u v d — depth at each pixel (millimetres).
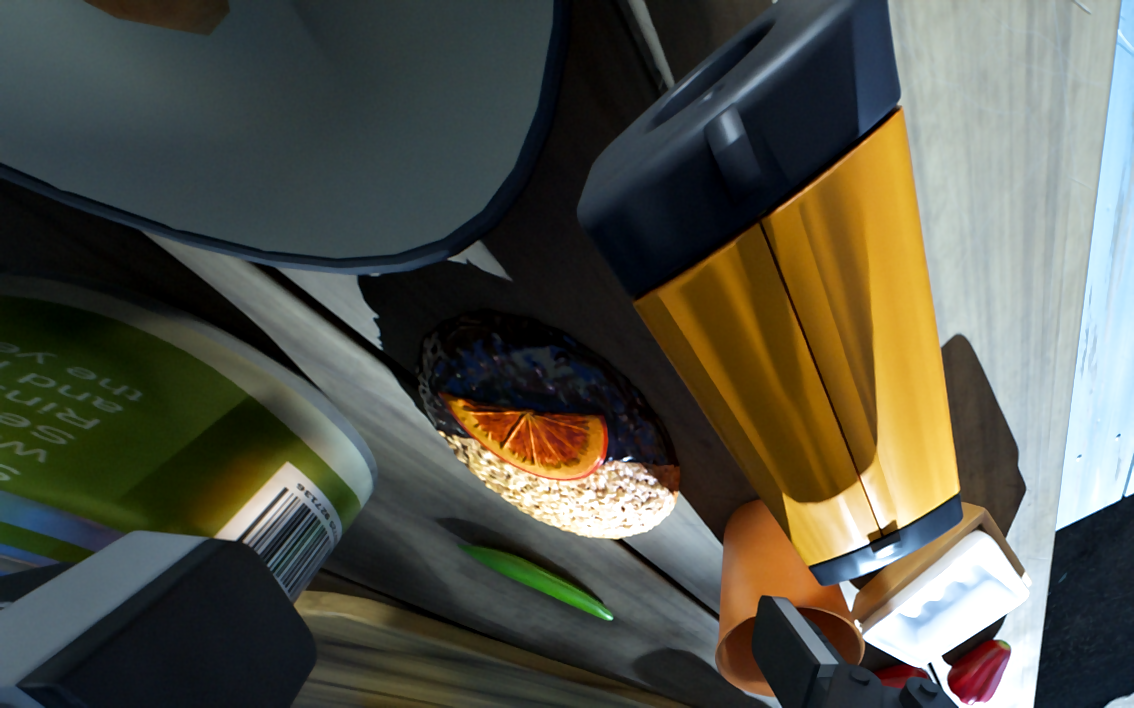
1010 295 158
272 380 117
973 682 394
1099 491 631
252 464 107
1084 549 1401
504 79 88
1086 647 2170
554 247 120
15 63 77
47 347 87
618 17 94
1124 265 380
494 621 234
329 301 118
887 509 76
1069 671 2427
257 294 114
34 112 80
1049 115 121
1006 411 200
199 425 100
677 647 296
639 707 325
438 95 89
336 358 128
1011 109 119
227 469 102
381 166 95
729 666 191
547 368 135
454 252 105
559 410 143
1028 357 180
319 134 91
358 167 94
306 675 60
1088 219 144
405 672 230
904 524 80
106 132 84
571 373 138
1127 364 464
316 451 123
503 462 152
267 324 119
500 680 256
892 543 81
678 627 277
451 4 82
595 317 135
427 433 151
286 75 85
